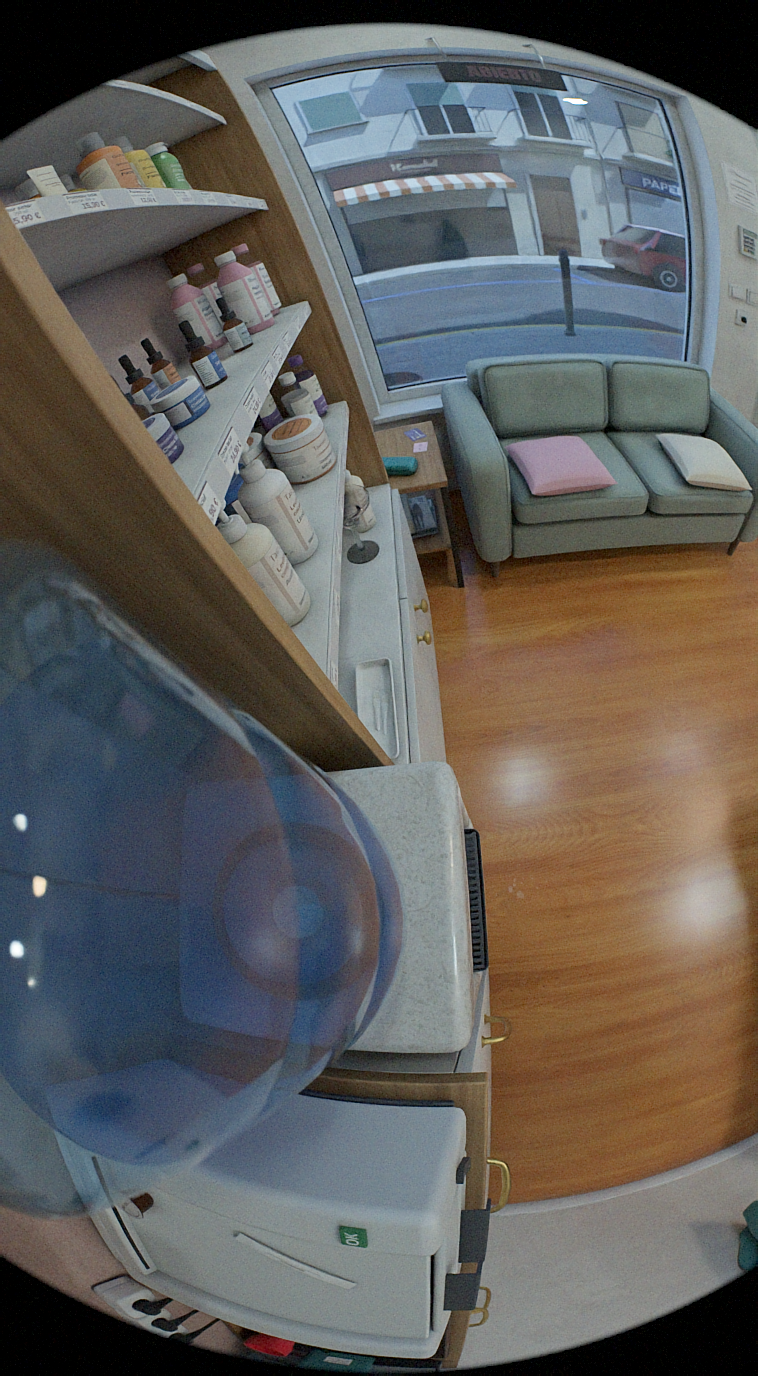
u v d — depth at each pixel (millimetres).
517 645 1472
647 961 927
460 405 1247
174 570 222
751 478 1024
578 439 1185
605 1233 290
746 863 949
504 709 1384
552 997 960
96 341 350
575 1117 738
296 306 578
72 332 94
